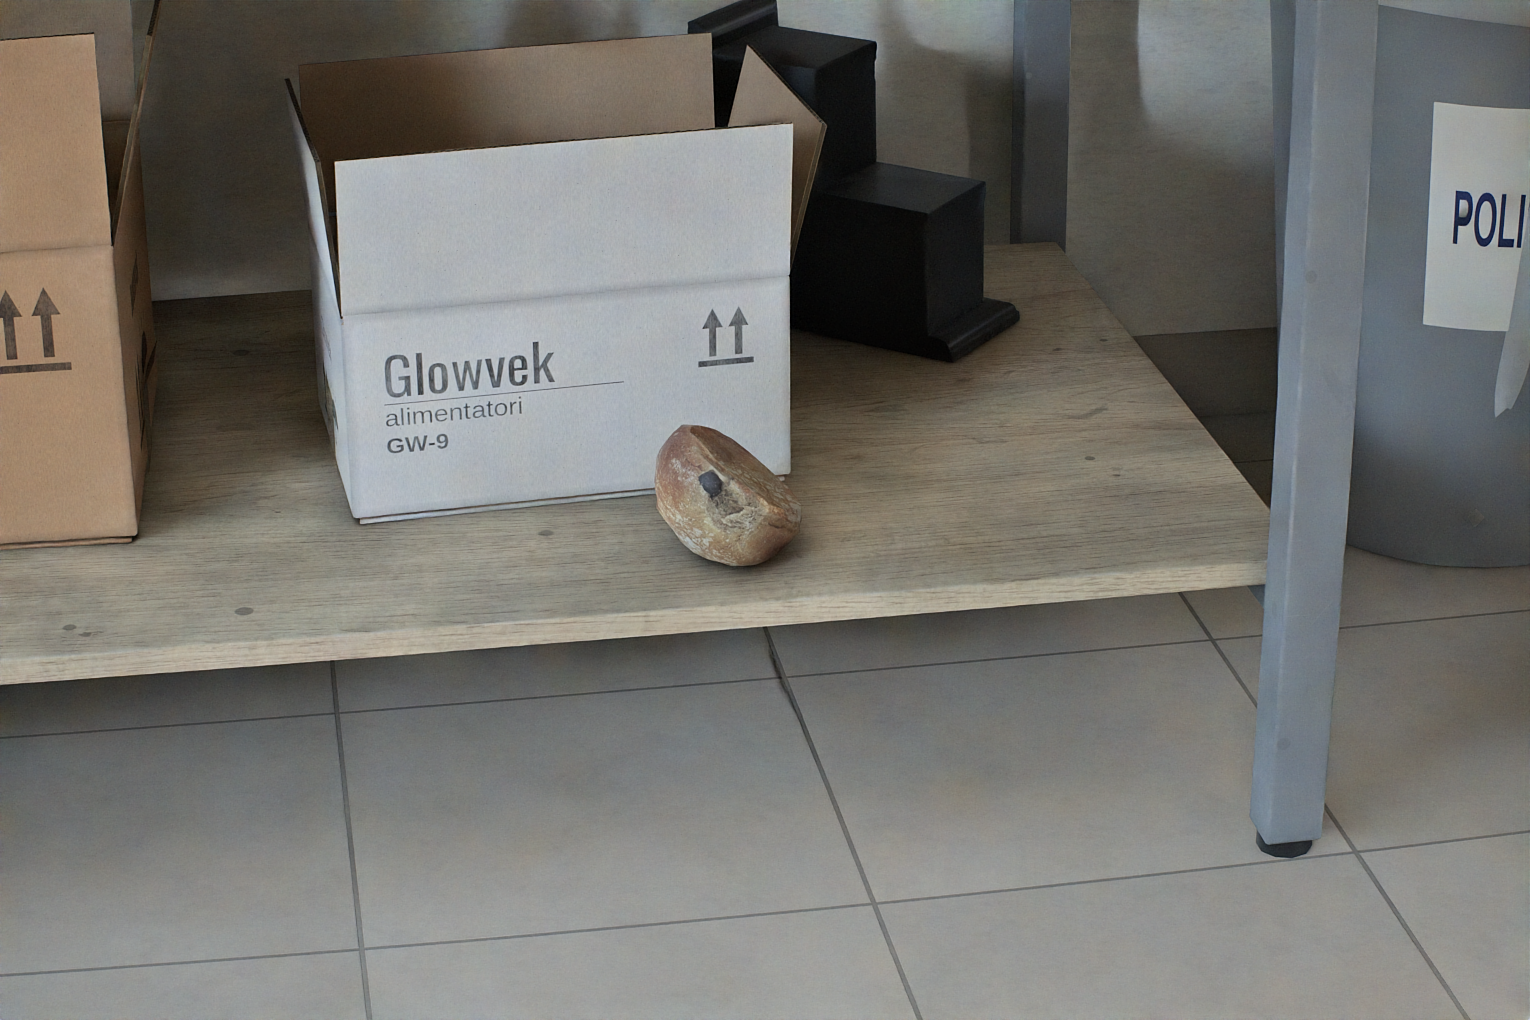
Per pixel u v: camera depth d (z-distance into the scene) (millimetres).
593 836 2058
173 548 2006
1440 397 2372
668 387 2051
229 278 2543
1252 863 2011
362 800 2105
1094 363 2299
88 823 2074
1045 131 2526
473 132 2182
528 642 1908
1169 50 2600
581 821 2077
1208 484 2086
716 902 1977
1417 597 2384
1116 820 2068
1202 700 2229
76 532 2005
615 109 2201
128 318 2023
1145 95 2613
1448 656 2288
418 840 2054
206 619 1906
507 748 2174
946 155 2605
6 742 2183
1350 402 1890
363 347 1990
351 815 2085
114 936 1938
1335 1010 1844
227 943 1931
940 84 2580
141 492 2056
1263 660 1988
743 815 2083
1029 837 2049
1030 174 2538
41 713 2225
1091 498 2066
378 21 2480
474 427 2029
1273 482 1943
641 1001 1869
